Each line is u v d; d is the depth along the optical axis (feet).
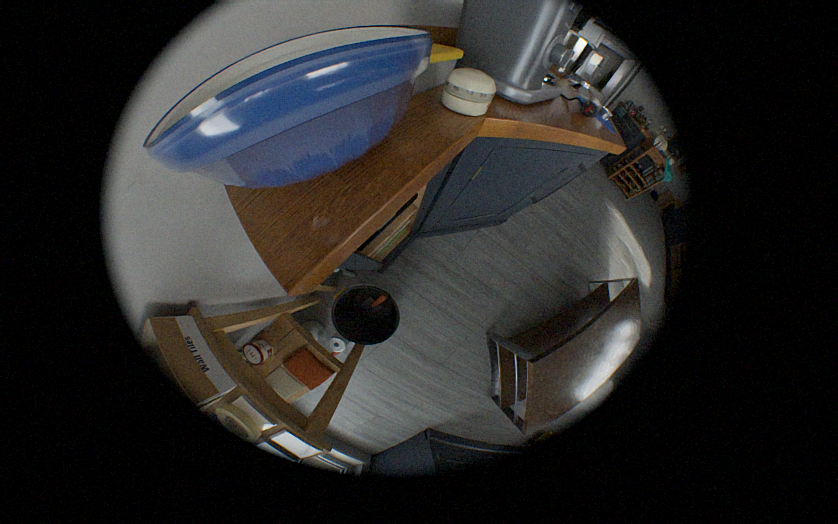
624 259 2.827
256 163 0.181
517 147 0.929
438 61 0.513
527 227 3.460
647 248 2.822
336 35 0.336
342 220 0.396
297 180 0.278
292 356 1.340
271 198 0.423
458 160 1.032
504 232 3.417
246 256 1.019
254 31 0.236
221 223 0.700
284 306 1.777
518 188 1.689
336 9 0.338
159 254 0.374
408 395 1.942
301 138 0.178
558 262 3.047
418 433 1.360
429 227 2.747
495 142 0.867
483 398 1.771
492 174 1.254
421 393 1.960
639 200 3.984
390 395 1.944
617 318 1.135
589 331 1.189
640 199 4.021
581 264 2.963
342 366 1.447
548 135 0.693
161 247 0.382
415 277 3.047
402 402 1.855
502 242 3.319
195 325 0.531
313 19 0.333
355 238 0.408
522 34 0.339
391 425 1.517
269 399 0.484
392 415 1.674
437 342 2.483
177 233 0.459
